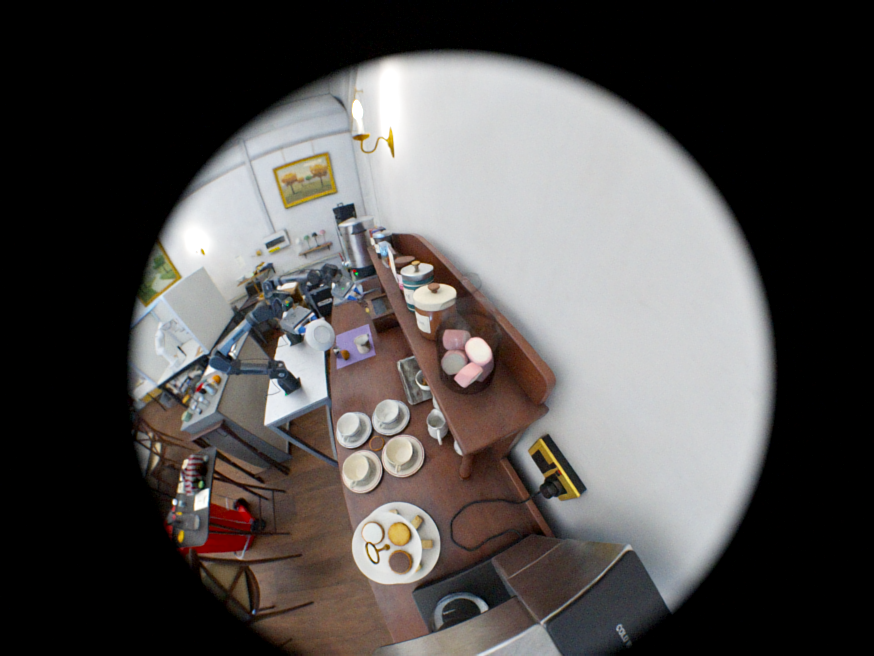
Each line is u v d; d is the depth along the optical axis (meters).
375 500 0.523
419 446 0.625
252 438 1.059
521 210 0.232
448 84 0.164
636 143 0.068
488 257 0.360
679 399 0.130
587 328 0.223
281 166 1.331
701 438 0.109
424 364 0.353
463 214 0.366
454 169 0.309
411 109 0.296
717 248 0.060
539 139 0.140
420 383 0.778
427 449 0.632
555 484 0.343
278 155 1.216
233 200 1.273
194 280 0.981
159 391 1.890
